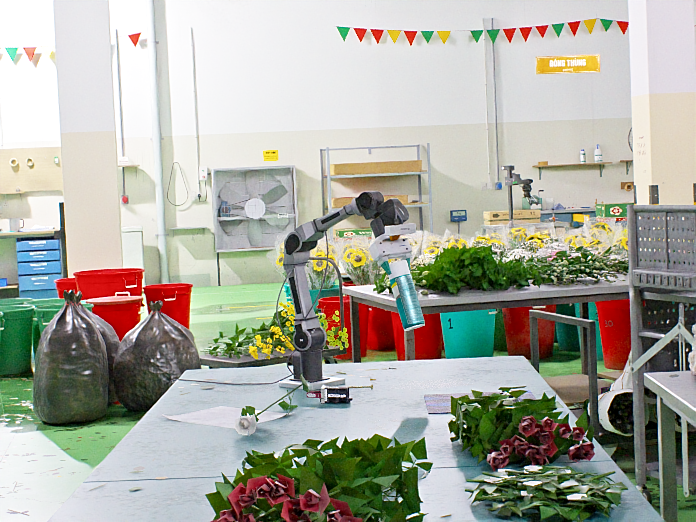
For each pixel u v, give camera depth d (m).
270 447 3.152
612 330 9.282
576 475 2.602
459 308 6.706
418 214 18.672
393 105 18.542
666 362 5.649
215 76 18.188
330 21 18.362
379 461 2.349
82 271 12.022
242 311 14.642
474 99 18.693
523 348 10.011
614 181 19.033
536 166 18.651
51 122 17.924
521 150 18.824
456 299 6.660
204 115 18.196
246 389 4.038
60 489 6.403
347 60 18.422
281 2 18.257
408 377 4.131
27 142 17.895
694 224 5.161
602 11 18.877
